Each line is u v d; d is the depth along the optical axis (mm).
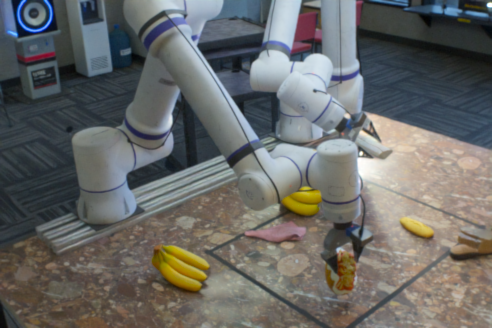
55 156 4860
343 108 1785
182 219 2118
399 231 1977
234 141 1504
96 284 1791
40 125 5521
